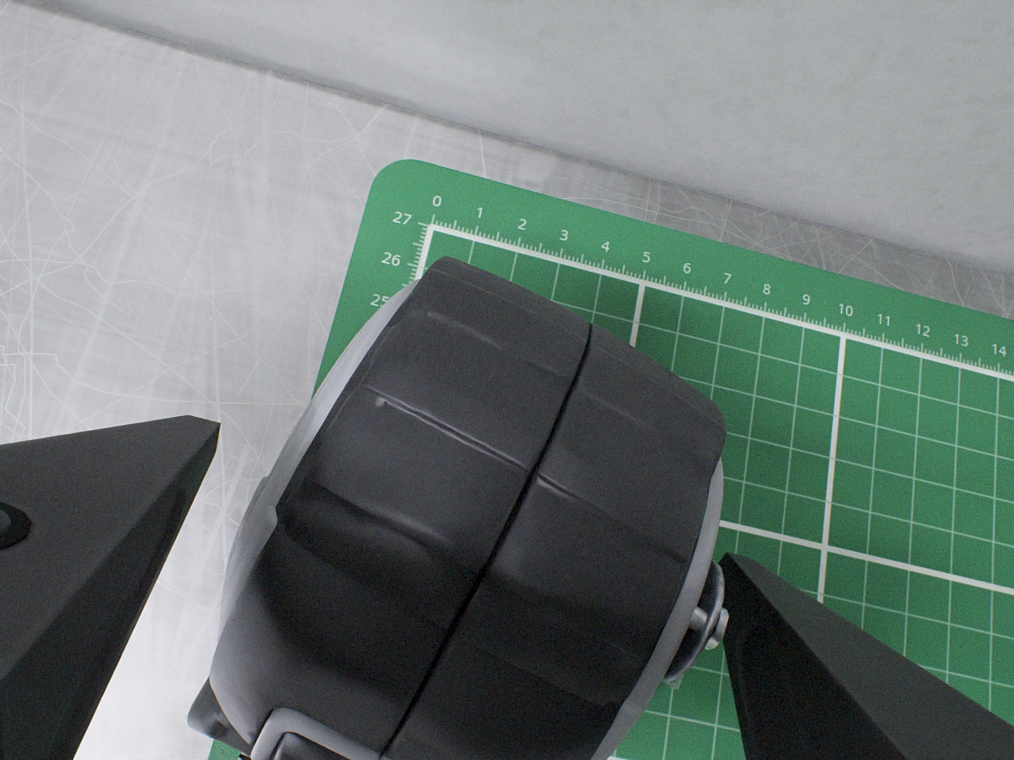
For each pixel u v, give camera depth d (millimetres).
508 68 159
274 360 154
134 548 66
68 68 162
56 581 53
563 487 78
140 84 163
